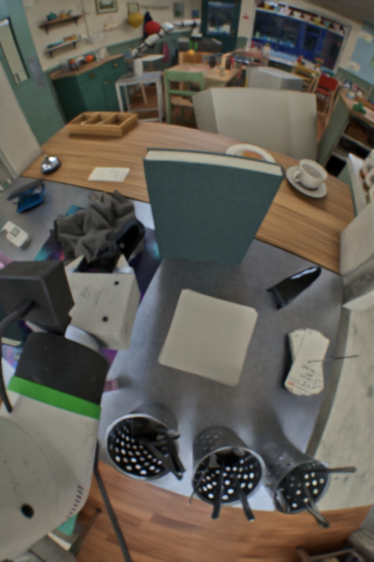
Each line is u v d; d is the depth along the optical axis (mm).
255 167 242
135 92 2730
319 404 353
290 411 352
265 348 404
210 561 608
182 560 617
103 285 251
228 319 415
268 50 2454
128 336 238
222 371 376
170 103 1669
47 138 1366
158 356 399
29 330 406
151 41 1166
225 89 1098
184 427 345
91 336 212
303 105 1306
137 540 700
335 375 393
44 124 1251
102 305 231
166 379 382
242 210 306
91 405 164
